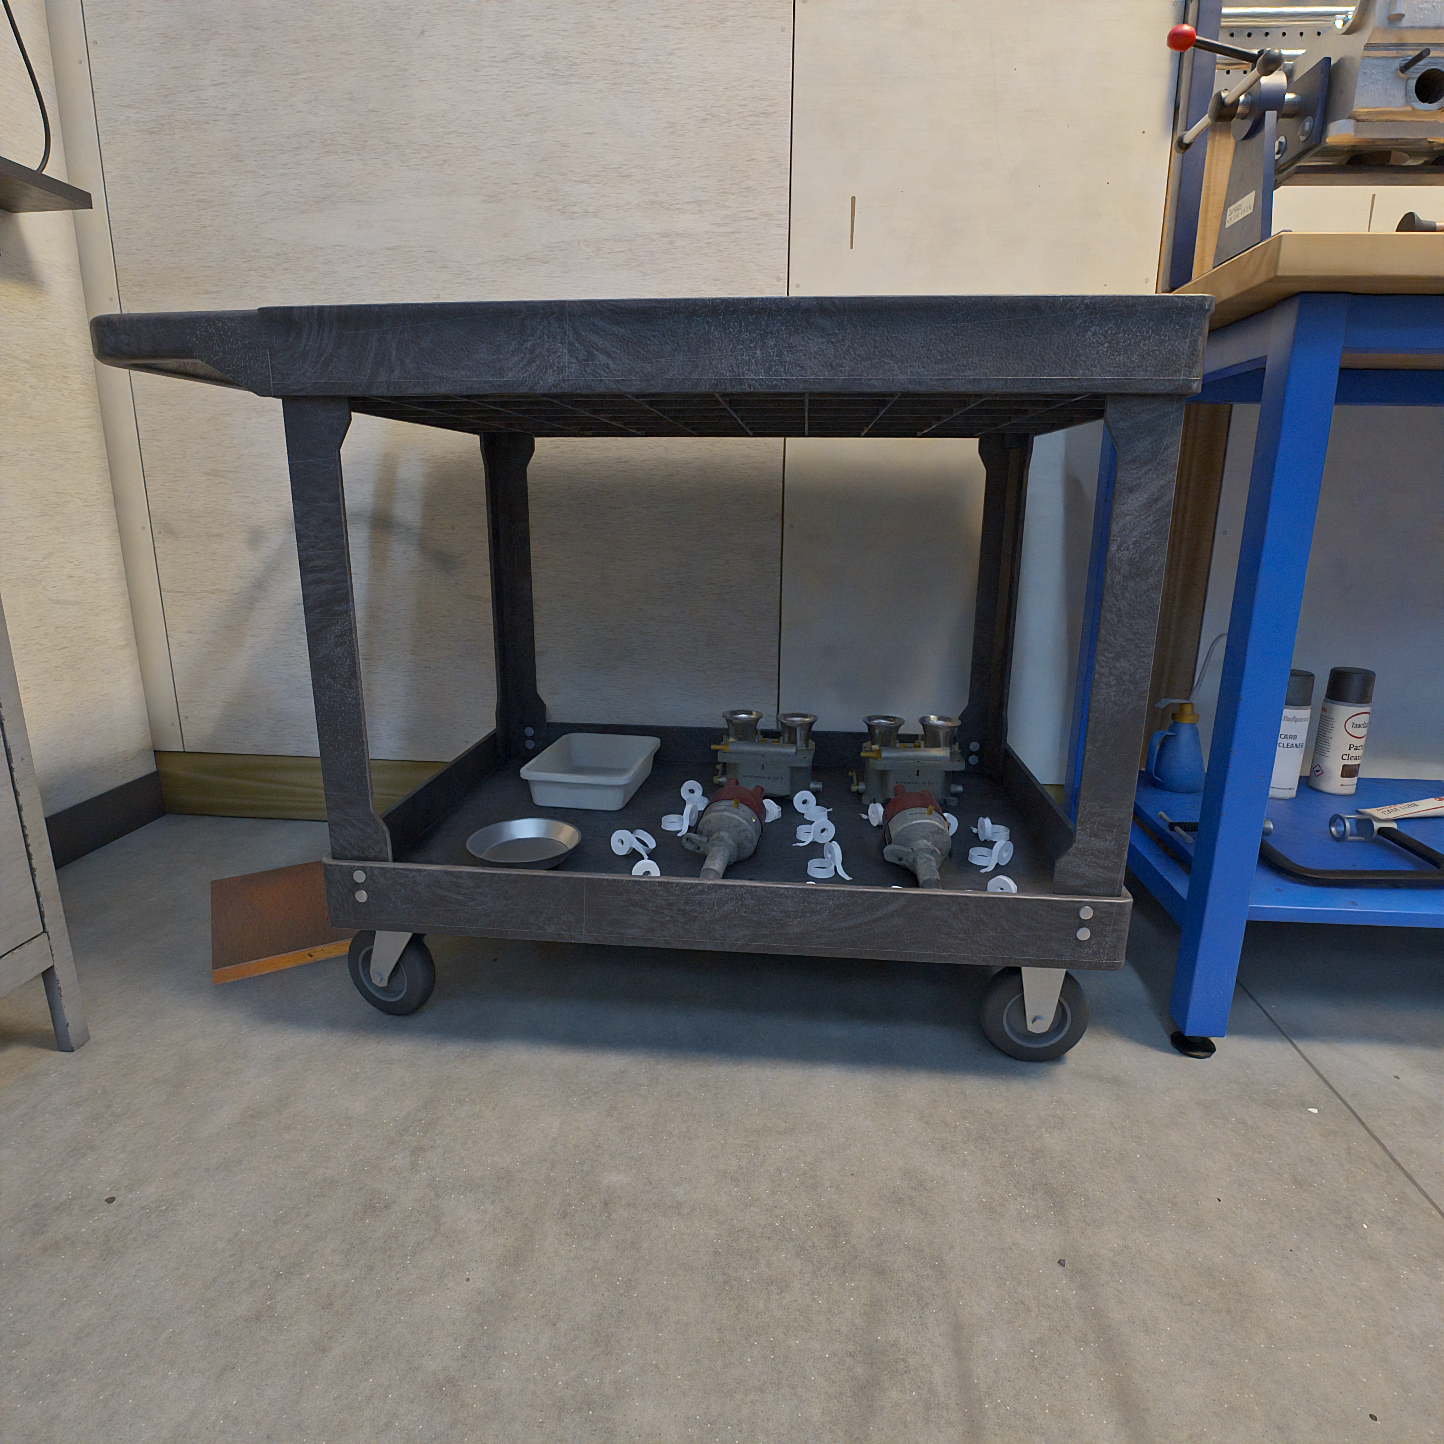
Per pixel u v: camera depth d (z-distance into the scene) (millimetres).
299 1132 894
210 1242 757
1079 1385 640
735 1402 628
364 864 978
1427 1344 667
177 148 1454
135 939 1278
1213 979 996
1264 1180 837
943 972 1212
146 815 1721
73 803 1548
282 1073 986
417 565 1594
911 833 1094
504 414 1109
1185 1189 827
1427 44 847
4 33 1345
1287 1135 897
